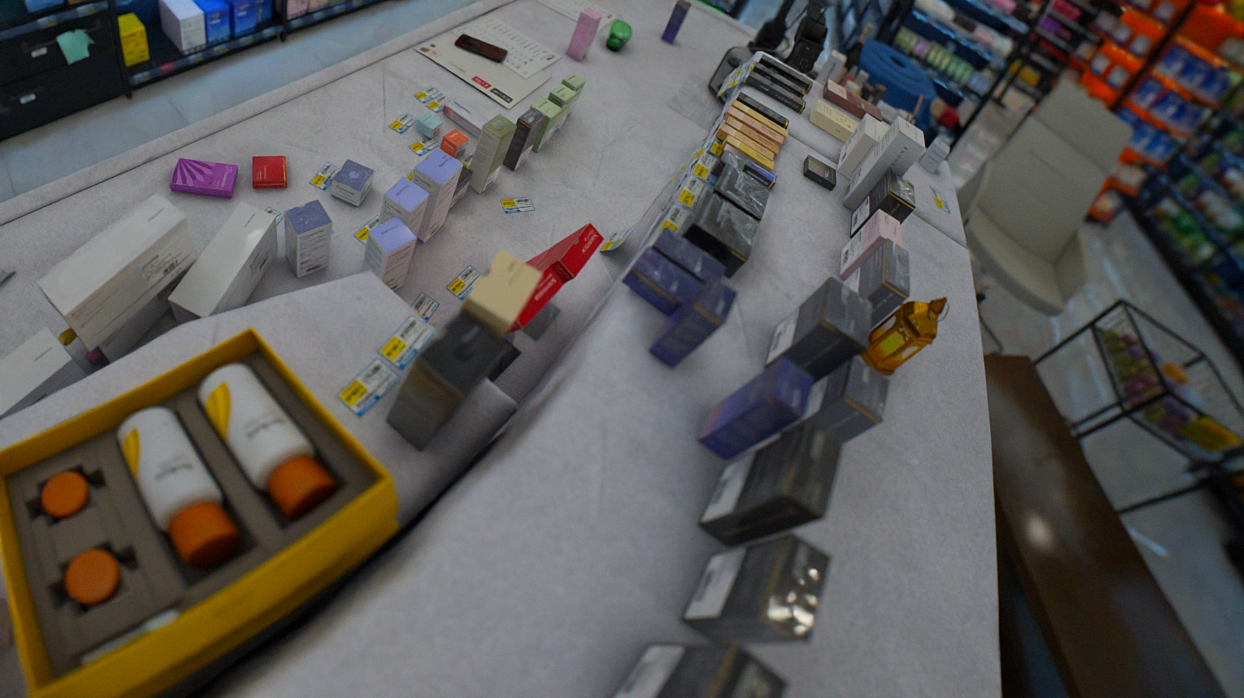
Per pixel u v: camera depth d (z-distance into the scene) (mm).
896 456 288
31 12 1703
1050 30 3469
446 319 786
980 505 215
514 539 283
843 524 247
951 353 375
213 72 2472
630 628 214
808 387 285
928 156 706
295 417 376
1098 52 1971
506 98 1326
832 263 522
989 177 1443
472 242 931
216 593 223
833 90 881
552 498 311
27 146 1858
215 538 258
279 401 397
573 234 744
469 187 1053
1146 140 1453
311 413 380
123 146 1967
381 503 291
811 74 1644
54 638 171
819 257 532
